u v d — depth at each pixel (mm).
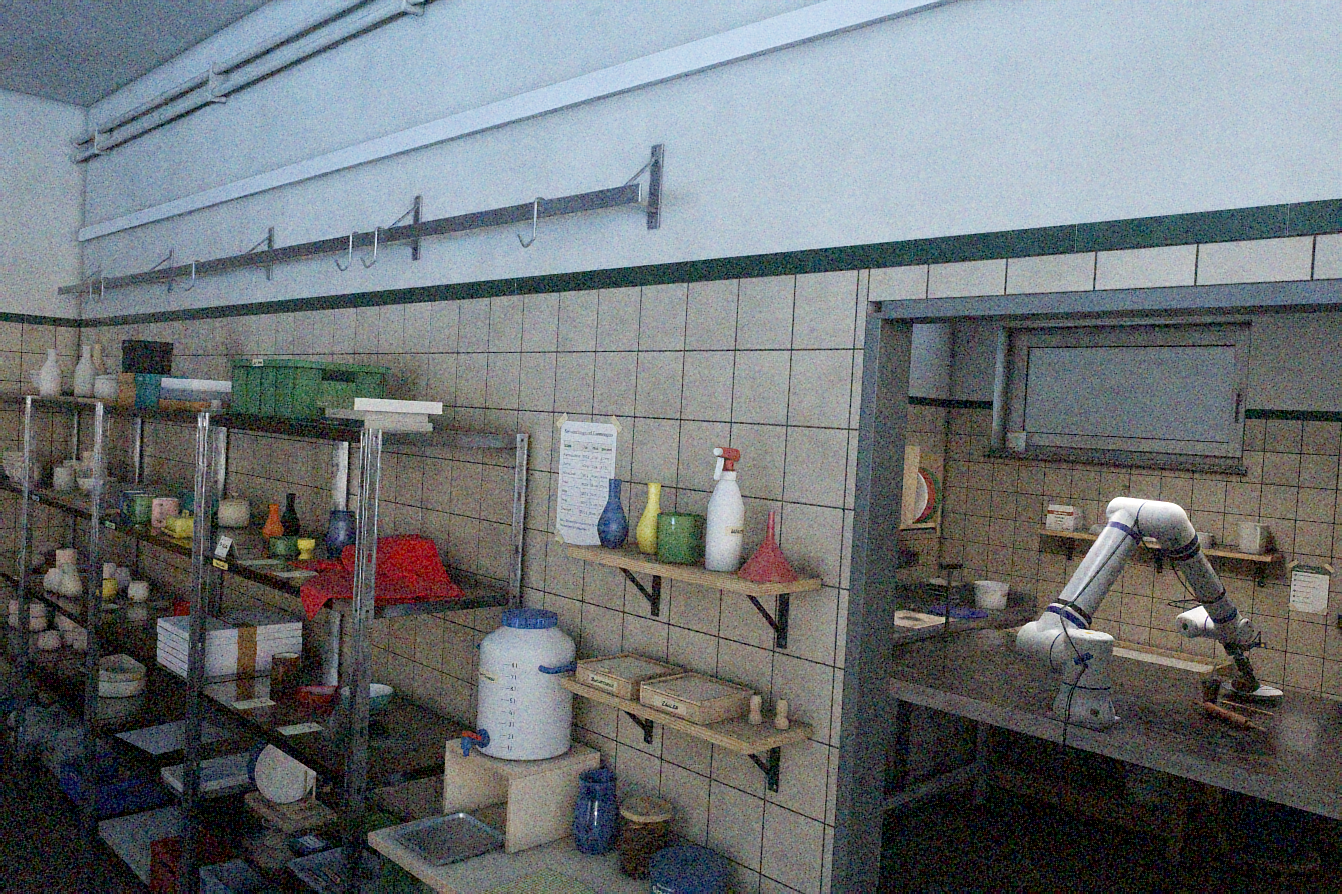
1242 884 4405
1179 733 3479
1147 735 3433
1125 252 1614
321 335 3552
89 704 3822
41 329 5444
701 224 2269
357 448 3361
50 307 5466
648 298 2386
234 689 3103
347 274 3426
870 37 1961
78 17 4178
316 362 2844
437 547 3006
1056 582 5573
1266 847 4450
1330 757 3301
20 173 5335
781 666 2088
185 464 4434
